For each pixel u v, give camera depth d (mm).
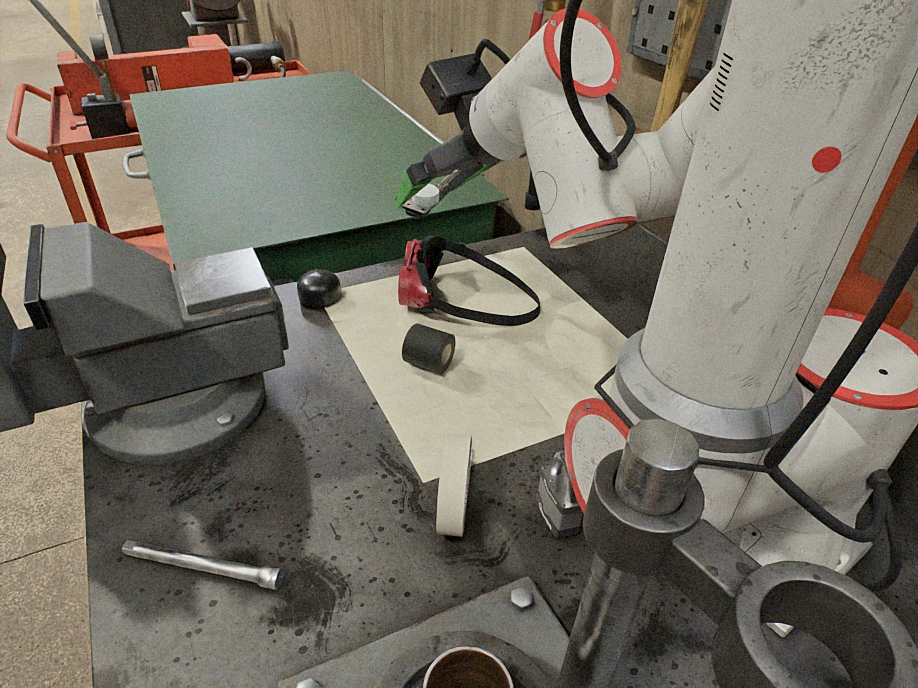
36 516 1680
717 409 366
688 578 283
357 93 1639
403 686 402
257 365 688
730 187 302
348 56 1927
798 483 427
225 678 490
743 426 365
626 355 415
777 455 363
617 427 415
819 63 254
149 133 1392
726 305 330
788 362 350
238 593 547
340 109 1536
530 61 539
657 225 896
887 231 607
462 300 907
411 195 780
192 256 979
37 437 1904
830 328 487
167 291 645
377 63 1722
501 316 843
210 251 992
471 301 905
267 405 731
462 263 987
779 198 289
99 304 556
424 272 839
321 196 1153
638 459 277
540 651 492
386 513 616
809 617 277
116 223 2982
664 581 563
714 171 307
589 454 459
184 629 520
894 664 237
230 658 503
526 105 556
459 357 806
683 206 338
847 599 260
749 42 272
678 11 672
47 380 617
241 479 645
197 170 1237
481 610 518
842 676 498
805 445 422
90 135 1809
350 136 1394
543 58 524
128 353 615
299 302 896
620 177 539
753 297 321
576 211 536
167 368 643
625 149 547
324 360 797
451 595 549
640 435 286
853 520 520
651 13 780
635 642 519
